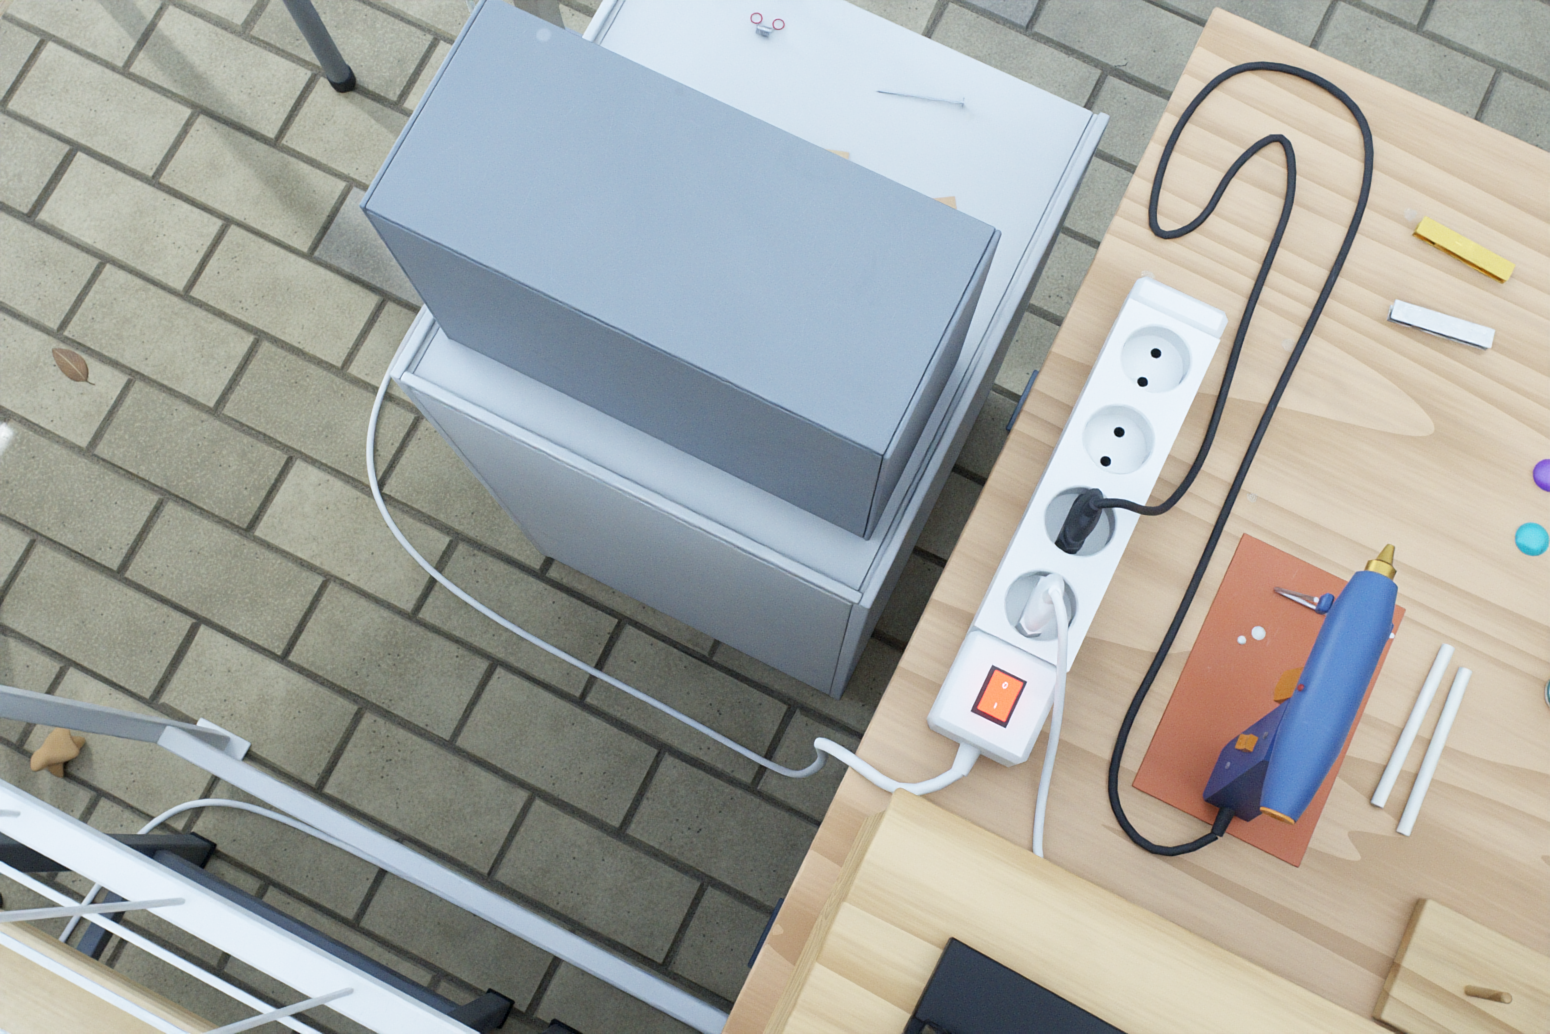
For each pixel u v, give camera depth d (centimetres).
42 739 162.3
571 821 160.5
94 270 173.2
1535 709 88.1
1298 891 86.1
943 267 81.6
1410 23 179.3
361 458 168.6
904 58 108.0
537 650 164.2
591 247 81.8
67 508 167.4
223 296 172.4
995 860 66.9
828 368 80.5
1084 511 83.0
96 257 173.9
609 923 158.4
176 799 161.0
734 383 80.3
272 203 174.6
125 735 137.6
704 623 152.9
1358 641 76.2
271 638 164.4
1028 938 66.2
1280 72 96.3
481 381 103.2
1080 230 174.0
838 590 99.7
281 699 163.1
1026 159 106.5
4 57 178.4
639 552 126.3
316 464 168.9
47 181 175.3
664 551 118.8
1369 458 91.2
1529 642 88.9
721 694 163.2
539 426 102.6
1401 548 90.1
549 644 164.3
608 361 88.3
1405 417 91.7
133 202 174.8
